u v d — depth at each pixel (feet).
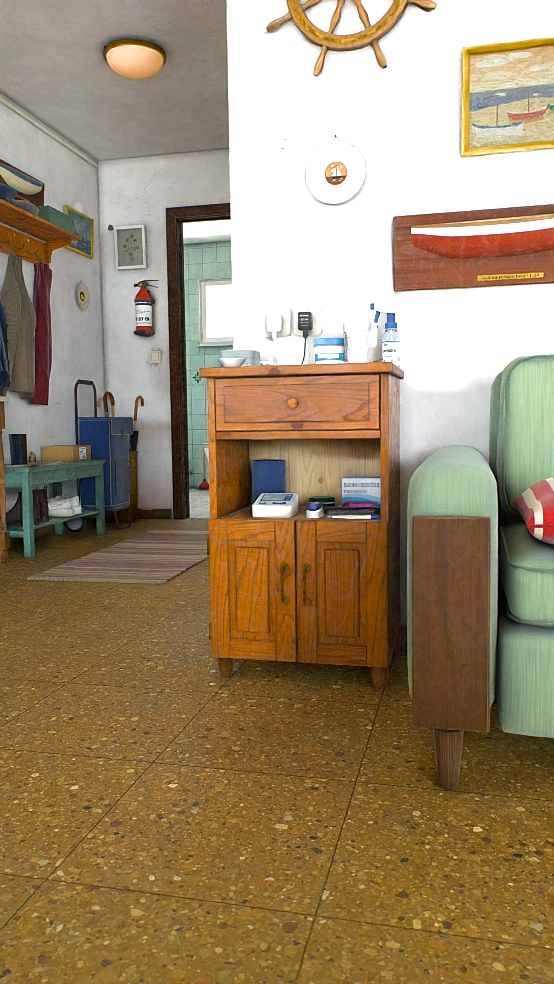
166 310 17.486
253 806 4.450
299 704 6.039
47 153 15.477
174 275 17.330
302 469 7.403
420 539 4.368
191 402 26.128
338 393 6.204
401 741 5.321
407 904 3.537
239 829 4.202
